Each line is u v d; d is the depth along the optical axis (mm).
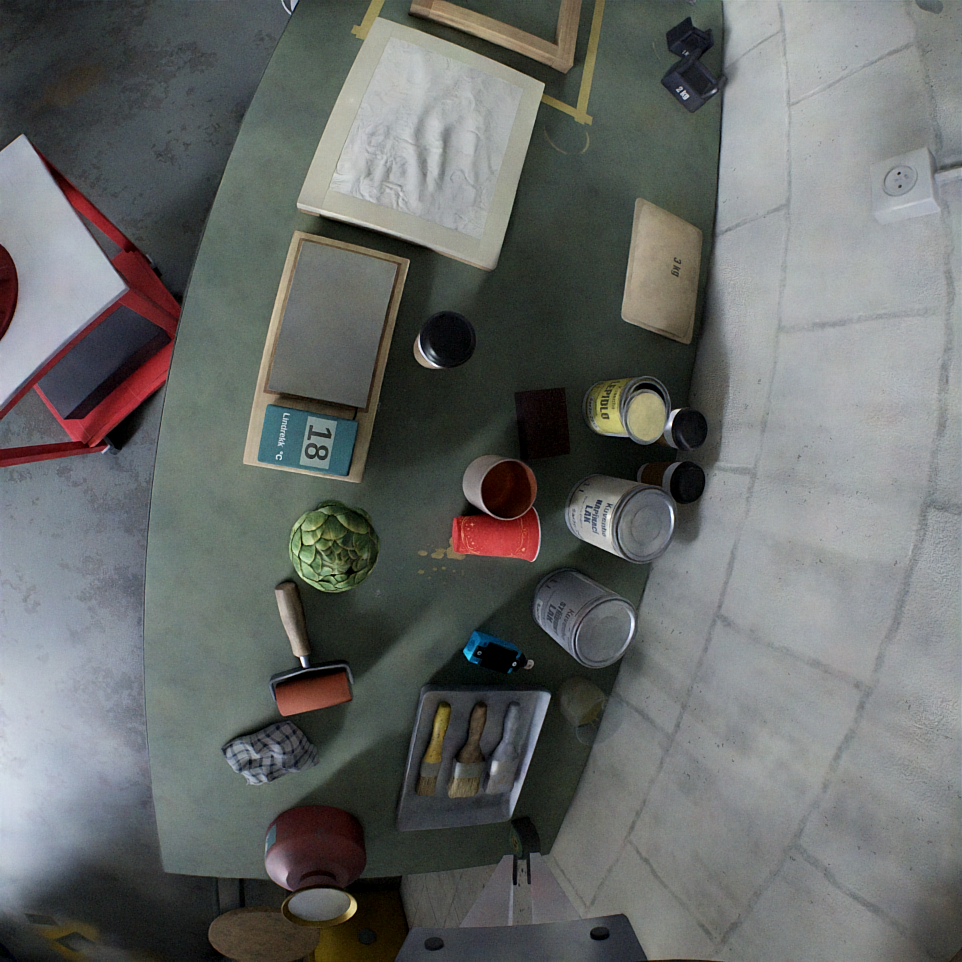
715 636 604
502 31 500
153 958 1381
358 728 631
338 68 468
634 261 622
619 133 610
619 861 649
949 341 339
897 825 297
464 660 667
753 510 583
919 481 368
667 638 694
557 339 632
